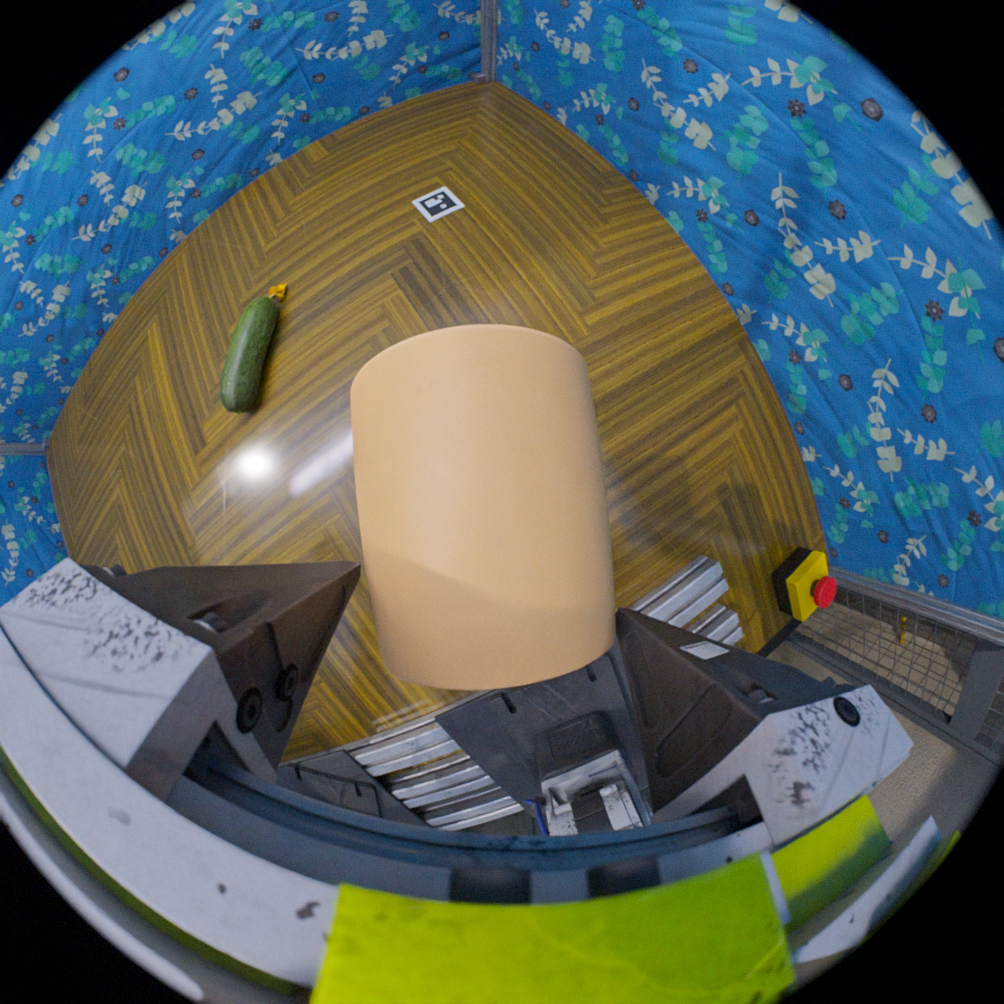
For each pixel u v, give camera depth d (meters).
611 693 0.312
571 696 0.311
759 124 0.116
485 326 0.078
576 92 0.241
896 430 0.181
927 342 0.104
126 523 0.355
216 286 0.333
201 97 0.116
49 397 0.286
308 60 0.154
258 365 0.319
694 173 0.232
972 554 0.098
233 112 0.173
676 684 0.061
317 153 0.317
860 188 0.081
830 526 0.340
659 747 0.059
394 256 0.335
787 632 0.372
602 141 0.296
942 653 0.360
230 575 0.059
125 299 0.318
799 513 0.357
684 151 0.216
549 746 0.286
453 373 0.076
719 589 0.321
